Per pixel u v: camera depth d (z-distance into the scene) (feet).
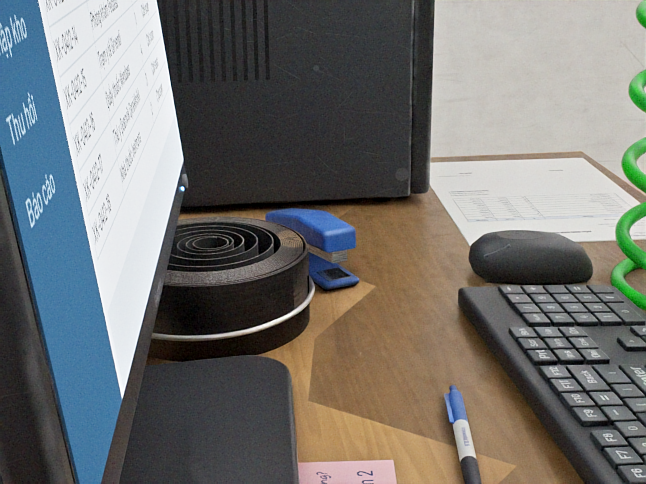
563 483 1.876
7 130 0.974
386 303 2.686
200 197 3.402
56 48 1.241
